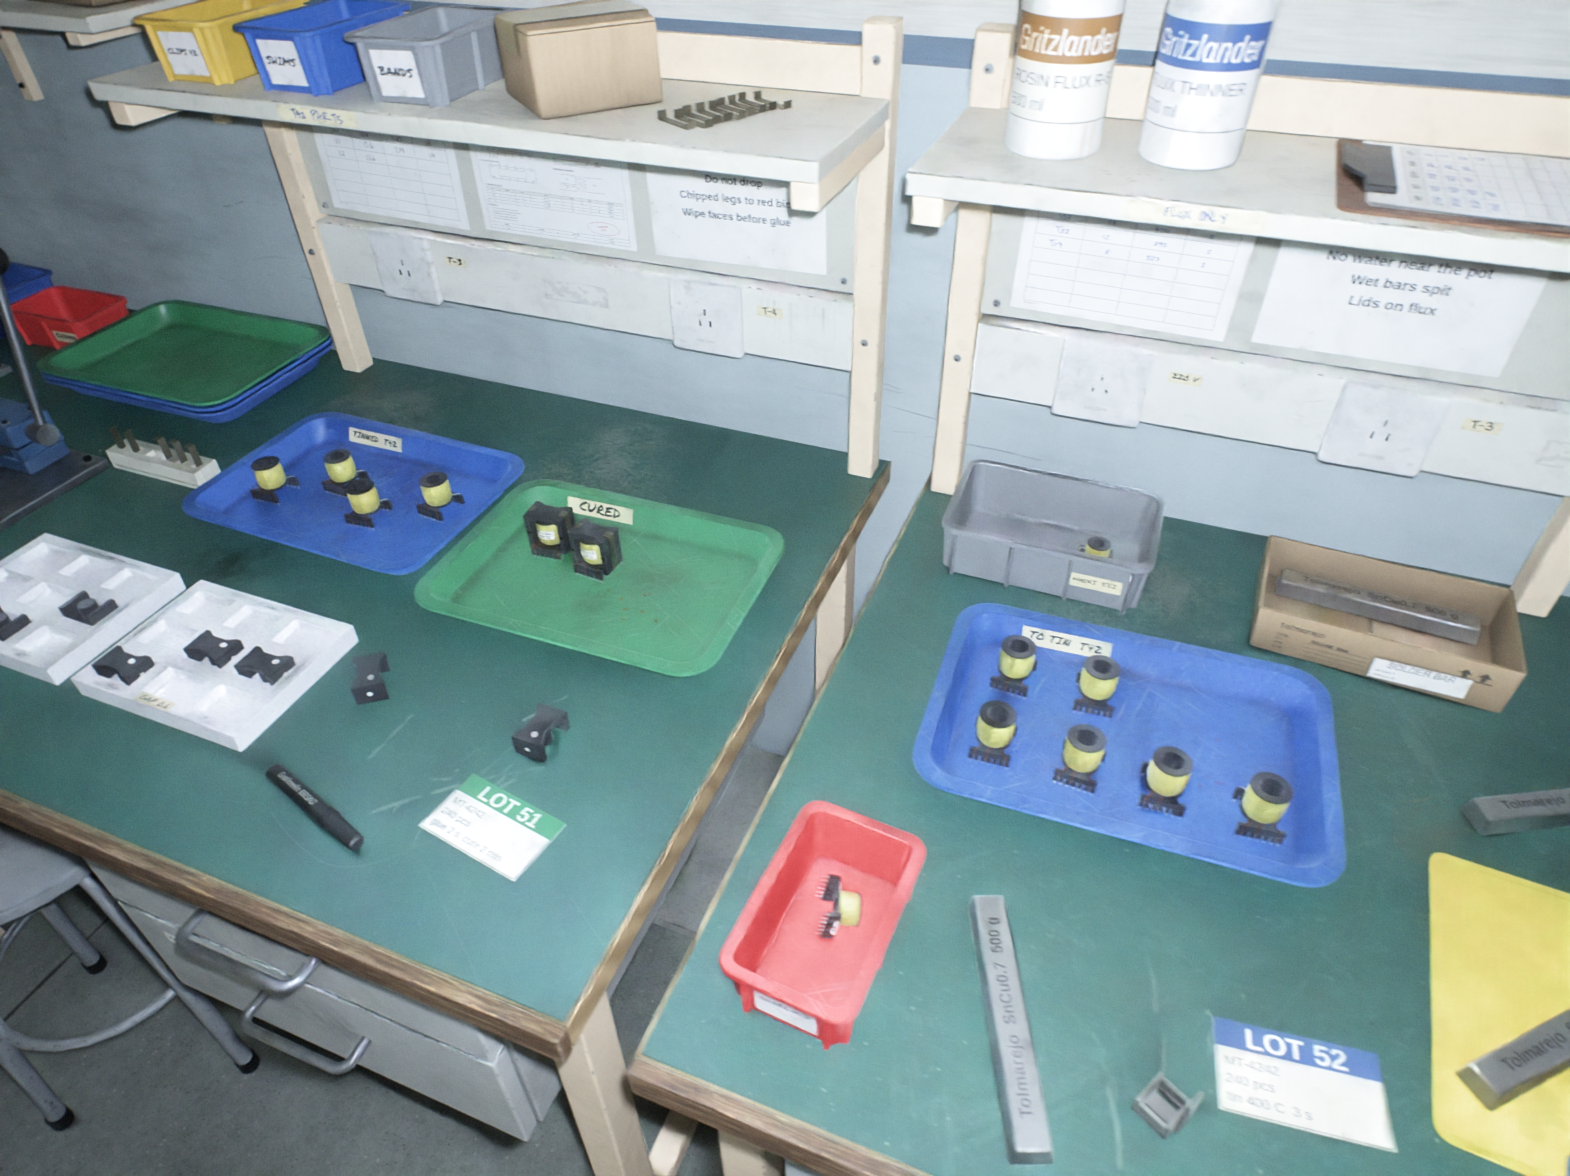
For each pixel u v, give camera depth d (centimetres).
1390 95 74.8
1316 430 92.6
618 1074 86.1
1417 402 87.0
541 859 75.5
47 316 139.0
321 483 112.3
